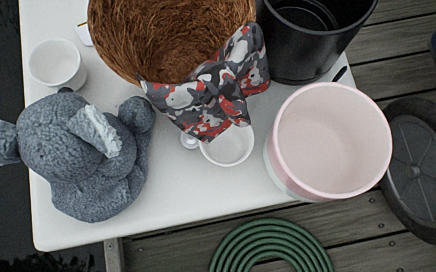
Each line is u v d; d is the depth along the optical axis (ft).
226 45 1.424
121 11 1.511
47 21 1.891
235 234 3.454
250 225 3.473
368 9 1.348
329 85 1.372
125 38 1.563
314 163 1.673
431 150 2.768
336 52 1.503
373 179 1.279
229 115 1.391
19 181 7.047
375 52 4.046
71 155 1.147
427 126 2.729
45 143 1.099
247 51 1.275
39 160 1.121
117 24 1.501
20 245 6.729
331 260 3.450
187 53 1.831
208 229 3.517
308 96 1.469
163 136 1.729
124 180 1.475
